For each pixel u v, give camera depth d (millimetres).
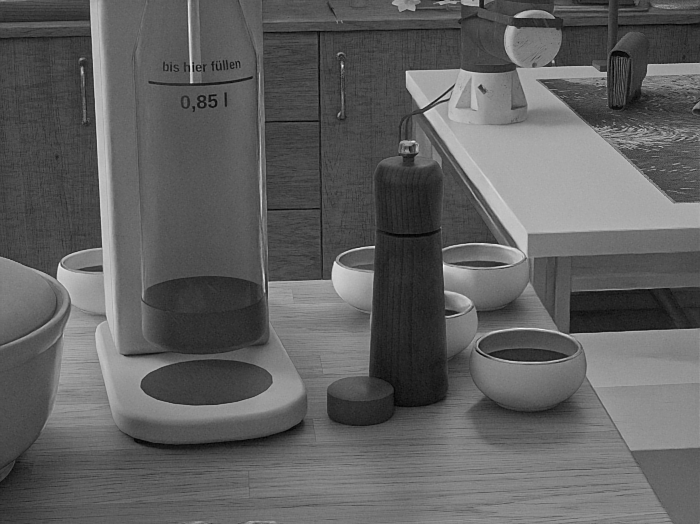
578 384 1168
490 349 1214
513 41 2609
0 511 1027
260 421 1116
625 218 2208
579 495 1042
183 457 1103
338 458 1099
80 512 1024
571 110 2868
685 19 3669
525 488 1052
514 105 2787
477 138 2668
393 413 1173
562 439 1126
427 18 3629
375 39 3642
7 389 1004
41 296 1055
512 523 1005
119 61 1161
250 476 1073
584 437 1129
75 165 3669
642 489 1049
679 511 2447
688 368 3211
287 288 1447
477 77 2760
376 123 3694
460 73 2791
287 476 1073
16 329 1012
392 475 1073
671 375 3176
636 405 2577
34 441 1061
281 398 1140
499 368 1155
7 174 3663
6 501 1040
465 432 1139
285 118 3675
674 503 2443
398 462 1092
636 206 2265
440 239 1169
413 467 1084
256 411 1118
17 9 3619
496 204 2348
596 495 1041
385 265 1164
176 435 1107
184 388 1158
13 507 1032
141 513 1022
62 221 3701
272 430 1123
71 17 3637
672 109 2864
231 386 1161
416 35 3647
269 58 3636
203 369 1193
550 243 2152
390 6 3802
